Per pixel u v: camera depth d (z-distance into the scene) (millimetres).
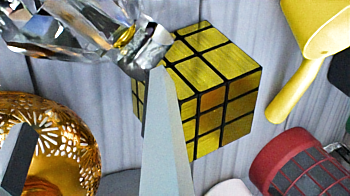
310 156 439
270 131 443
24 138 178
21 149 174
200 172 418
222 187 435
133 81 287
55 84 264
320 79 433
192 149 272
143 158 132
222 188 434
